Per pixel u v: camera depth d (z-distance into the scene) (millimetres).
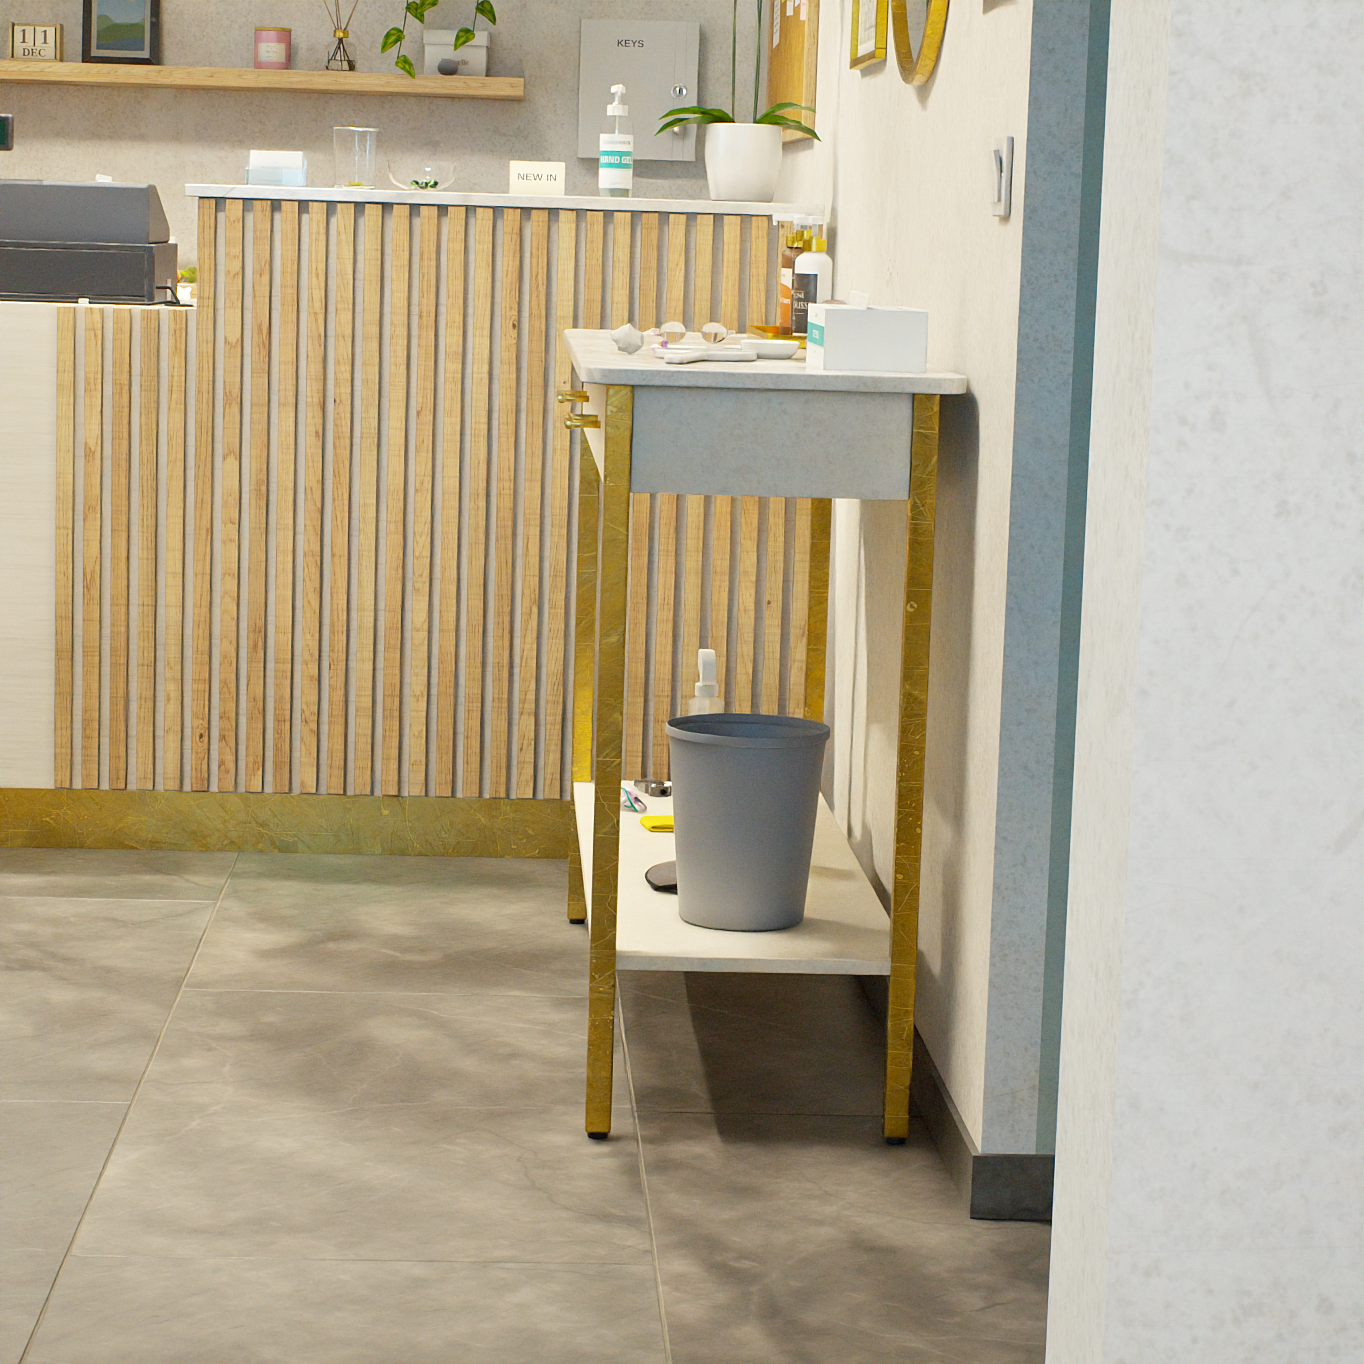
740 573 5582
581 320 5529
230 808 5608
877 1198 3726
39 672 5564
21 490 5522
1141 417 1201
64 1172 3726
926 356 3885
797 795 4035
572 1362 3159
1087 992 1281
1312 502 1192
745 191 5534
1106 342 1275
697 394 3819
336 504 5533
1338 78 1172
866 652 4919
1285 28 1168
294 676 5586
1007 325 3614
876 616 4800
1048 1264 3507
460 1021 4485
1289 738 1203
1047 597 3582
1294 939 1213
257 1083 4133
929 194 4313
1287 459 1189
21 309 5482
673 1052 4354
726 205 5494
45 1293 3310
